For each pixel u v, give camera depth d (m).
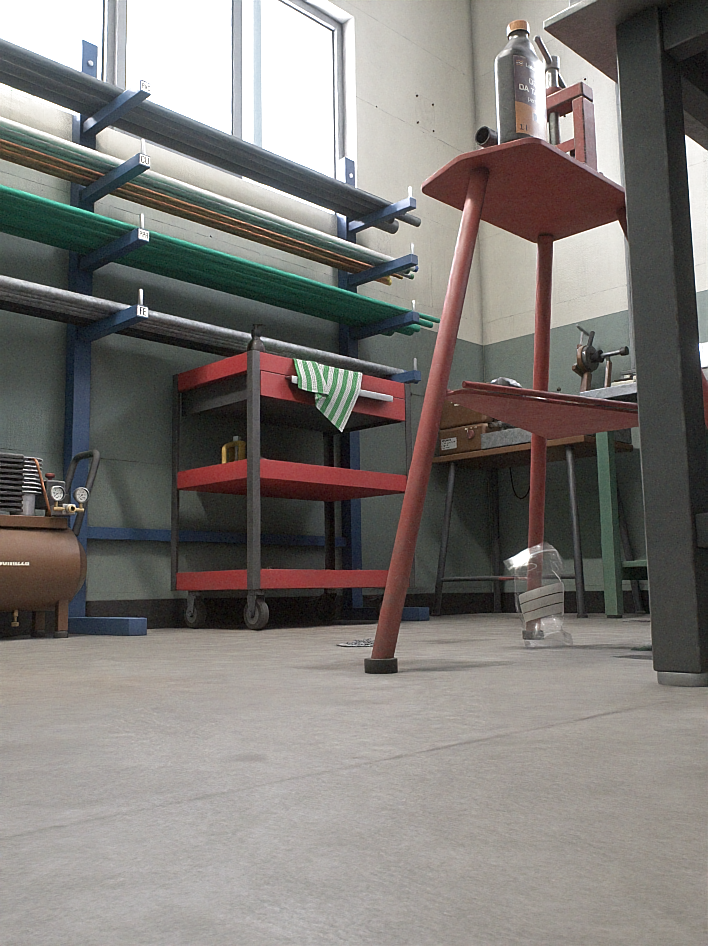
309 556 3.664
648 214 1.138
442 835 0.433
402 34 4.455
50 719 0.864
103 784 0.563
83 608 2.884
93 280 3.103
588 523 4.141
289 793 0.529
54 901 0.348
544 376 1.954
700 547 1.070
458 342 4.511
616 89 4.191
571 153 1.765
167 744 0.708
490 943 0.300
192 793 0.533
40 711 0.925
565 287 4.332
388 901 0.342
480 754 0.643
